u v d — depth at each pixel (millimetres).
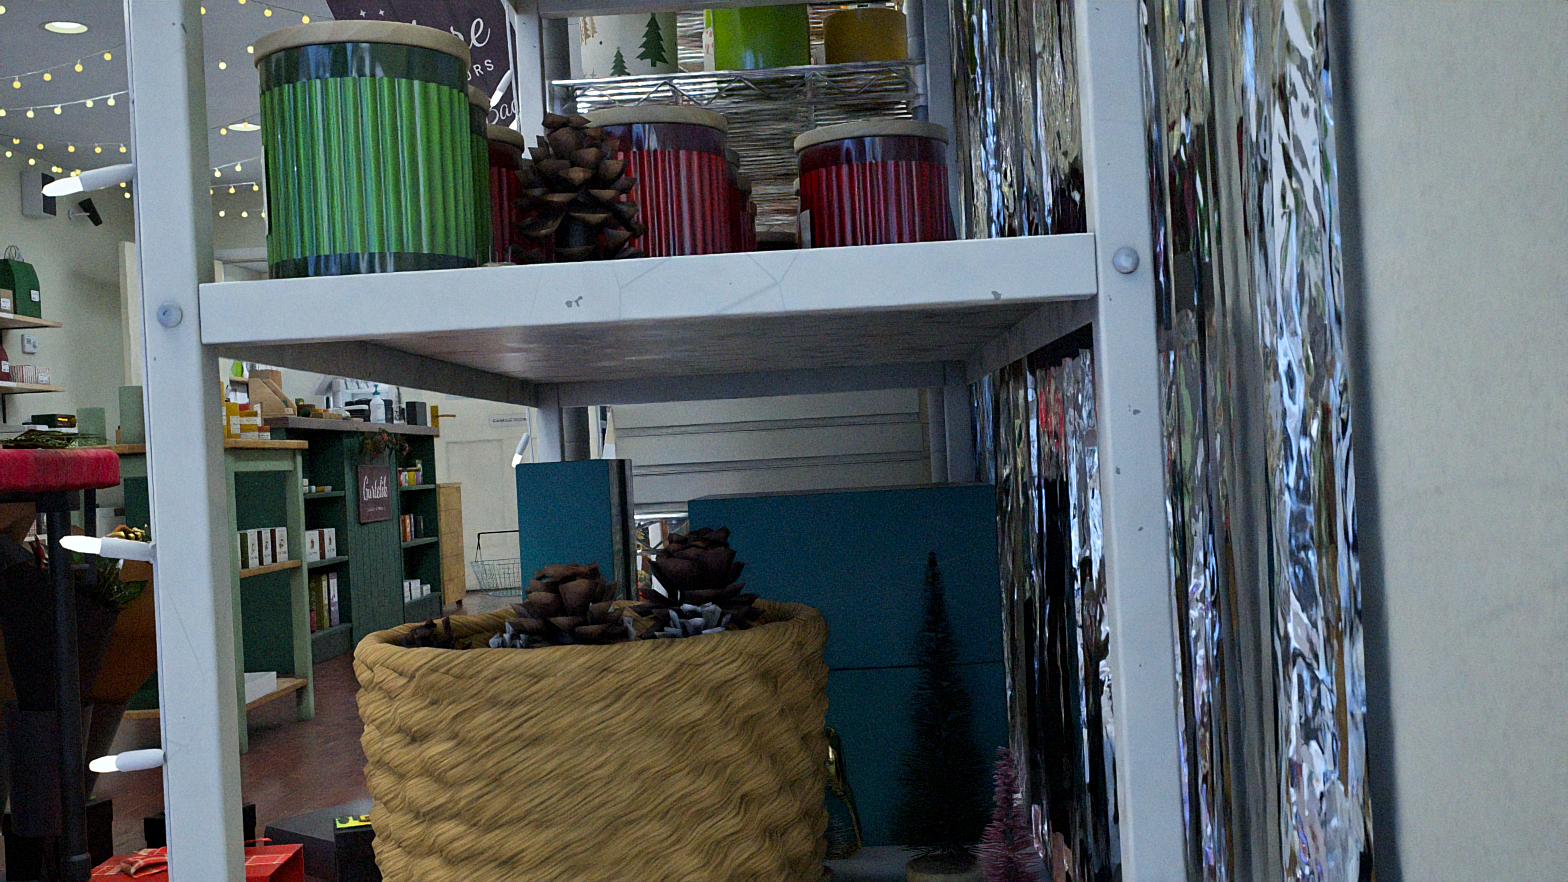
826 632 788
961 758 949
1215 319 609
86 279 8866
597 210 676
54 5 5771
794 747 731
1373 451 466
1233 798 657
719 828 696
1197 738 636
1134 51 564
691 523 1047
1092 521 897
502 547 9329
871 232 823
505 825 681
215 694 573
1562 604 349
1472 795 405
